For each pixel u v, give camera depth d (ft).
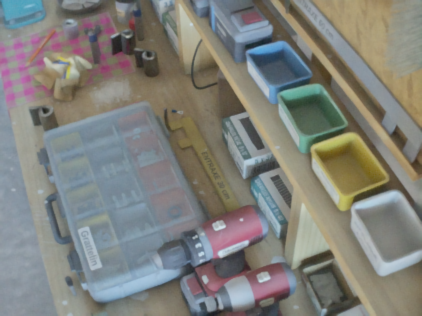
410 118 2.880
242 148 4.295
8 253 7.308
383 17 2.859
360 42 3.159
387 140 3.040
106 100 4.976
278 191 4.094
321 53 3.478
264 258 3.939
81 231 3.800
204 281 3.521
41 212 4.240
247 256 3.954
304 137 3.179
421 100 2.764
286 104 3.472
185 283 3.575
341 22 3.290
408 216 2.862
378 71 3.073
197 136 4.649
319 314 3.619
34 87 5.119
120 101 4.964
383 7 2.829
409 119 2.883
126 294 3.727
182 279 3.631
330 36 3.407
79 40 5.528
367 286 2.755
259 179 4.168
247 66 3.808
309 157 3.296
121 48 5.354
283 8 3.794
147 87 5.064
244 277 3.061
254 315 3.337
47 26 5.709
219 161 4.502
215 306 3.015
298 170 3.238
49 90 5.084
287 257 3.864
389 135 3.030
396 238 2.909
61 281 3.863
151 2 5.825
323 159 3.232
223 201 4.234
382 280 2.771
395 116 2.984
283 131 3.429
